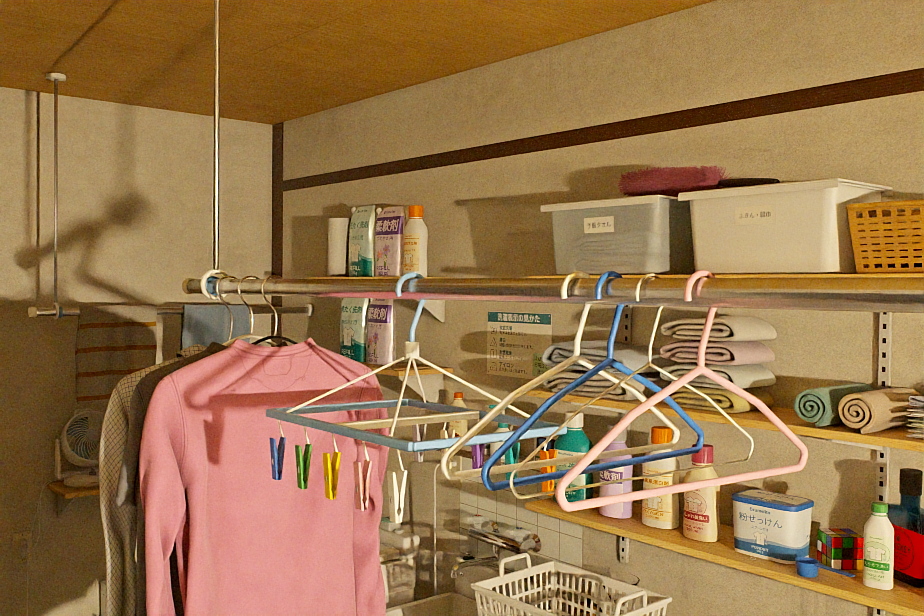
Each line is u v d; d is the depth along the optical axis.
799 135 2.151
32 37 2.747
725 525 2.294
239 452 1.570
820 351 2.113
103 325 3.336
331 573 1.654
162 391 1.454
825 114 2.100
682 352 2.160
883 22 1.995
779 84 2.191
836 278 0.786
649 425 2.502
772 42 2.205
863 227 1.789
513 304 2.928
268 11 2.461
